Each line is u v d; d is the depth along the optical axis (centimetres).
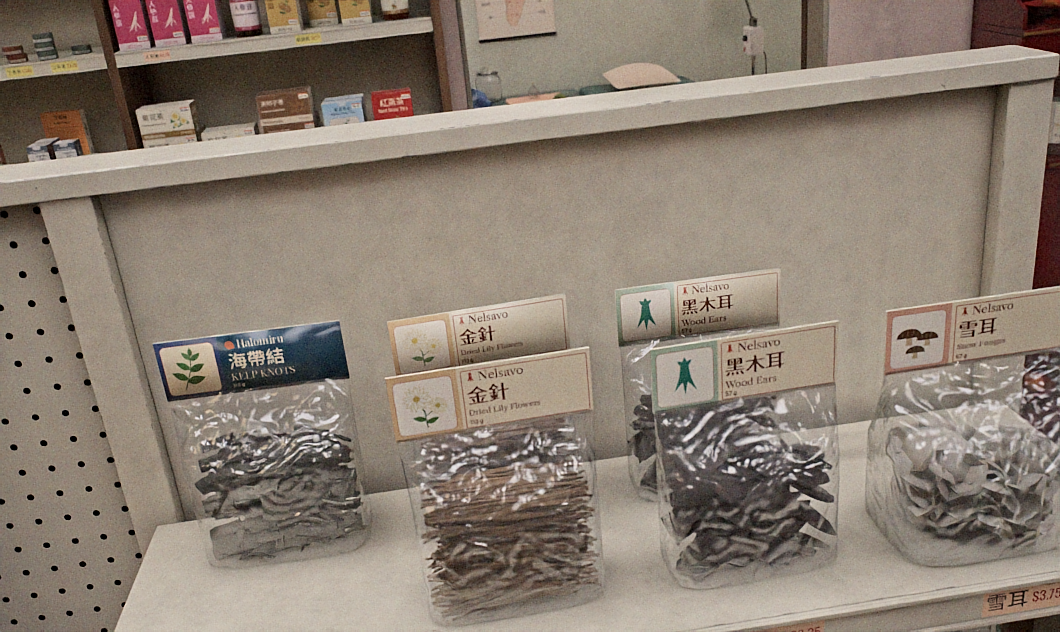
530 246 83.4
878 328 90.4
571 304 85.8
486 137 77.3
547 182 81.5
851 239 86.7
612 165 81.6
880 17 277.6
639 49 540.4
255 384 77.0
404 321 75.3
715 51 545.9
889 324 68.5
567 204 82.4
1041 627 106.8
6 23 249.6
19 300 79.8
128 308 81.2
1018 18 259.1
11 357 81.5
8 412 83.2
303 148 75.9
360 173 79.3
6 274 78.9
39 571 89.2
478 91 505.0
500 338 77.3
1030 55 80.9
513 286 84.5
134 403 82.4
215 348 75.6
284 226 80.2
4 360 81.5
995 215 86.0
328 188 79.5
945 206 86.6
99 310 79.1
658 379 67.8
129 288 80.5
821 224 85.8
